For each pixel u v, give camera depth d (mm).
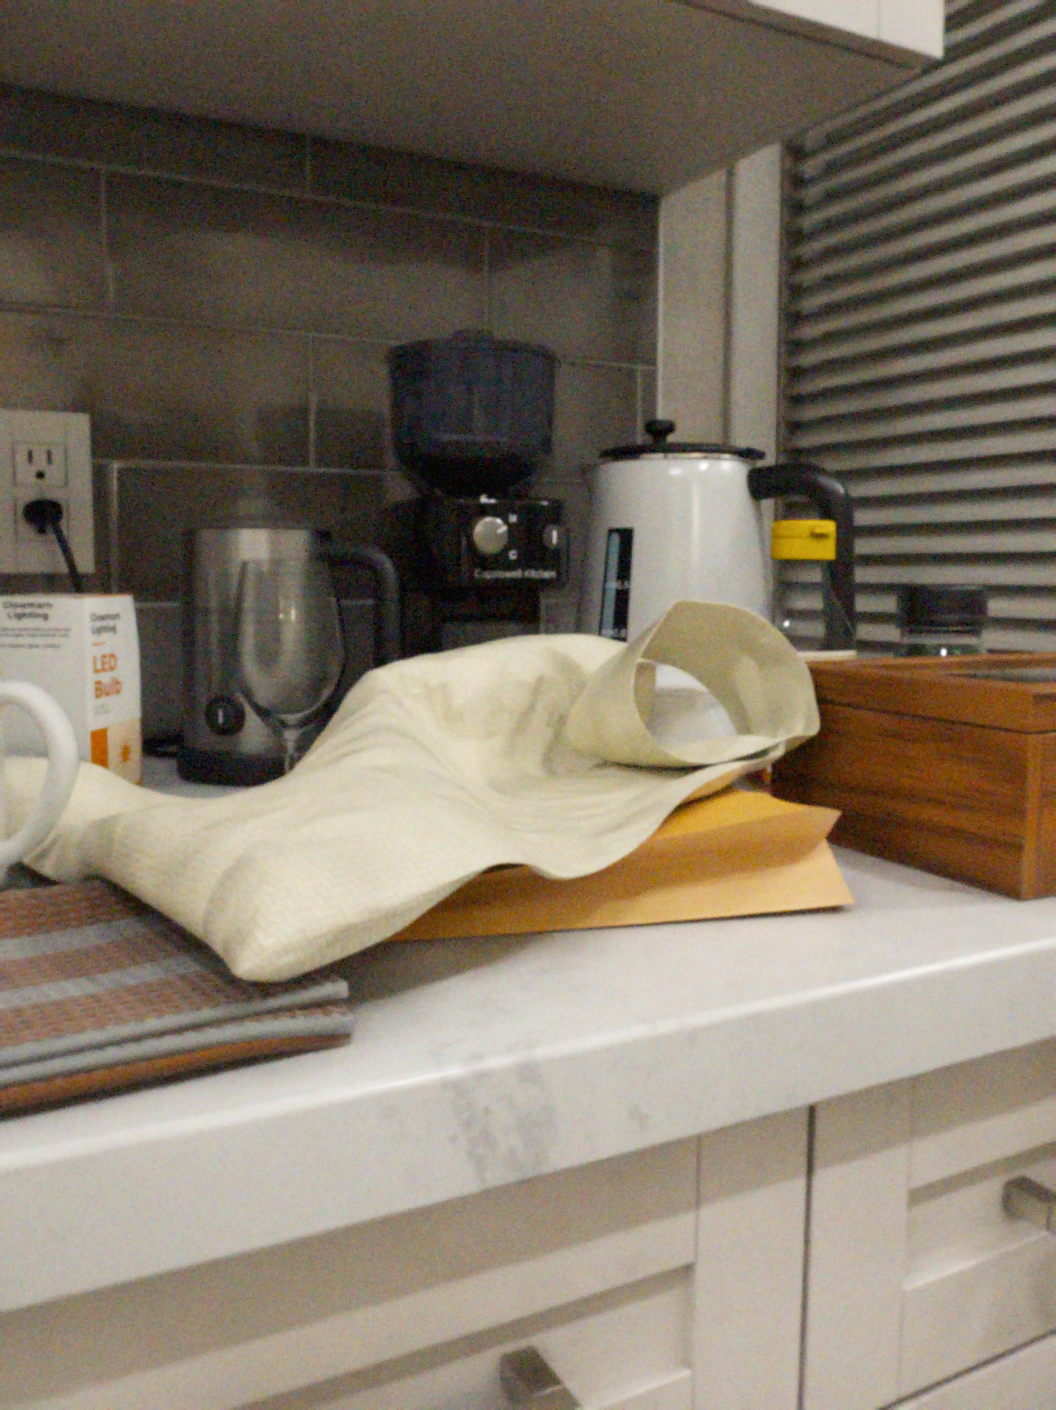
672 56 764
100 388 852
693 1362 381
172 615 892
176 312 872
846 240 1144
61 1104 285
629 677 531
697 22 716
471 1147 312
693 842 446
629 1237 363
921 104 1010
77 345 842
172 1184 275
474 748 546
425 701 536
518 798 524
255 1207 285
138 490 872
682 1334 384
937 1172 426
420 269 957
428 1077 305
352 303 934
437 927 424
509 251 993
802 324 1140
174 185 862
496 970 385
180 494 886
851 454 1093
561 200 1011
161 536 883
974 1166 436
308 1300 314
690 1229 374
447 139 915
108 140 838
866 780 544
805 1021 364
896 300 1035
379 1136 299
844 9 726
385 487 962
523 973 382
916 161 1060
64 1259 265
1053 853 470
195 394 884
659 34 732
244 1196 284
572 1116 326
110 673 594
